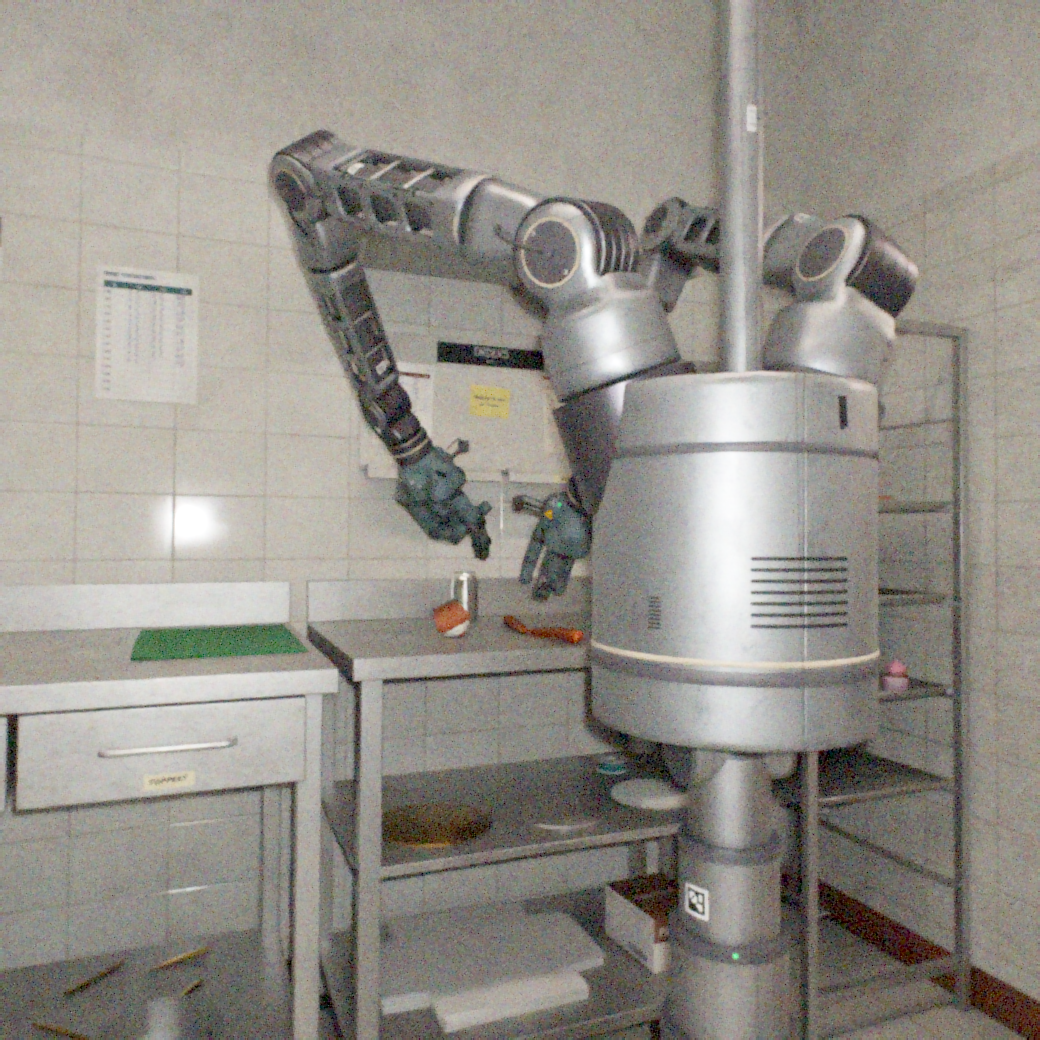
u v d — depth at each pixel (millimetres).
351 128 2071
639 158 2381
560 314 1017
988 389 1962
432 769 2120
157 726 1248
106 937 1836
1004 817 1907
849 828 2348
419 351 2108
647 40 2398
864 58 2341
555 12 2289
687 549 907
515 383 2205
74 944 1812
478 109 2199
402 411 1572
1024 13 1892
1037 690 1838
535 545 1703
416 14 2139
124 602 1840
